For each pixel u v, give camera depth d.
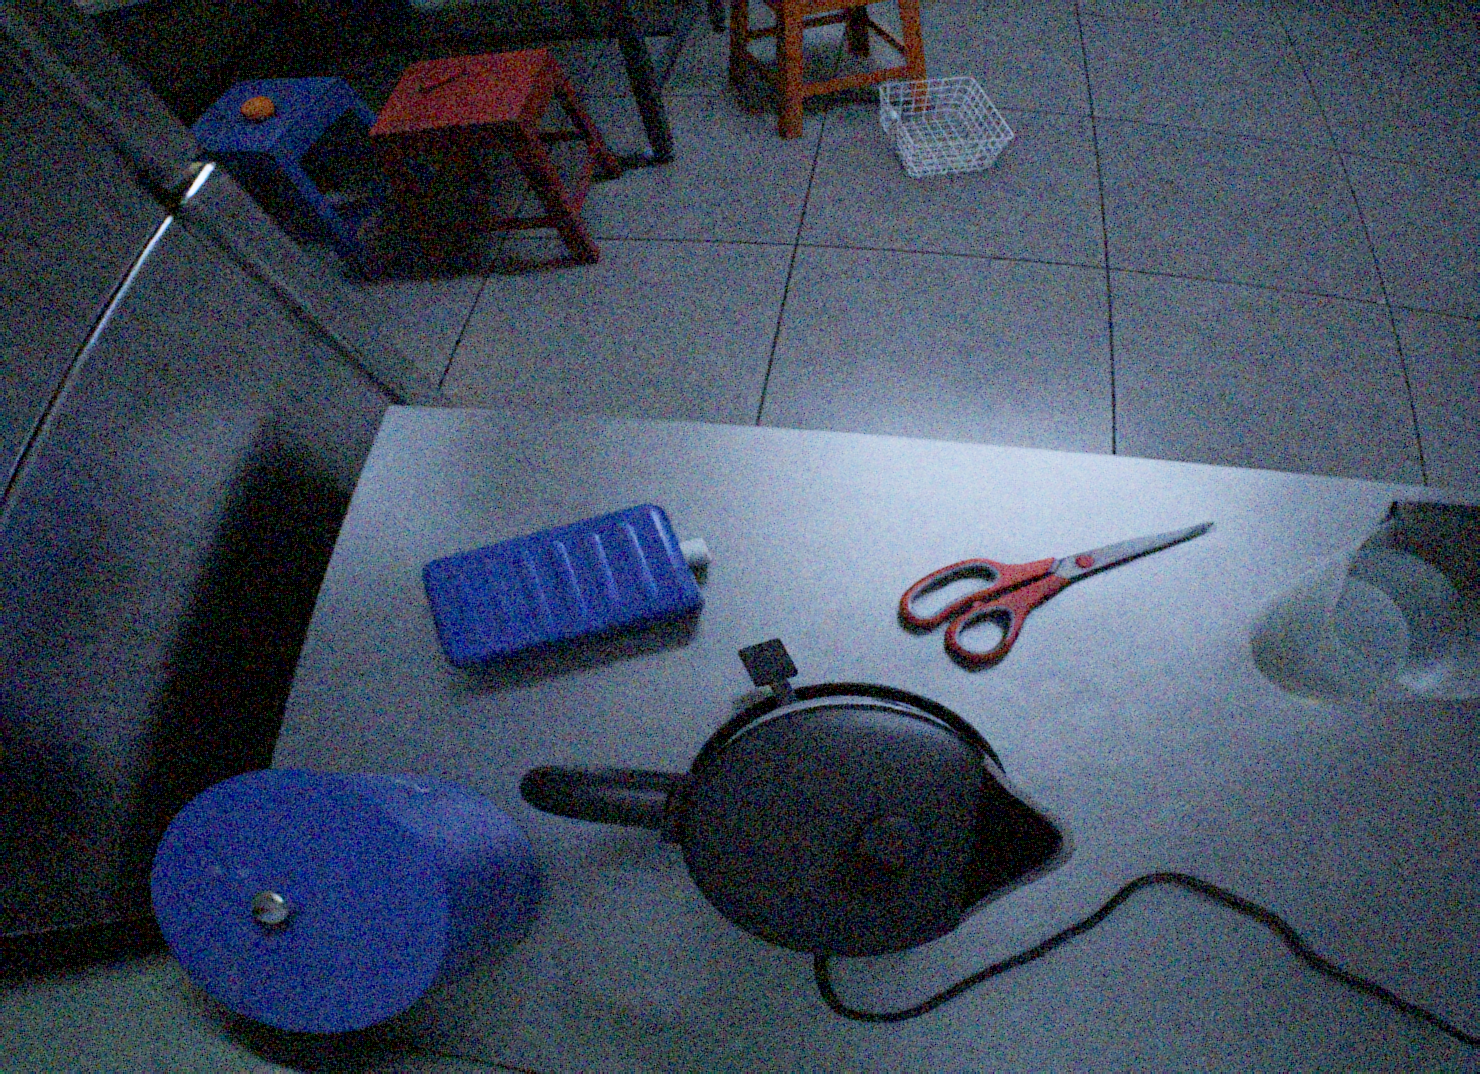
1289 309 1.603
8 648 0.377
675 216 1.776
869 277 1.678
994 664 0.537
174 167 0.433
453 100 1.365
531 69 1.386
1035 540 0.567
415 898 0.366
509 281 1.733
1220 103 1.863
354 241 1.670
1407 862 0.463
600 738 0.532
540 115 1.418
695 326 1.654
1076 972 0.456
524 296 1.714
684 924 0.483
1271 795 0.490
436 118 1.347
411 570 0.585
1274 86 1.891
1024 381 1.565
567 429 0.621
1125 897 0.467
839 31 2.031
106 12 1.313
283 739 0.541
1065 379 1.562
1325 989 0.435
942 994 0.453
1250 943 0.453
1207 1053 0.426
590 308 1.689
